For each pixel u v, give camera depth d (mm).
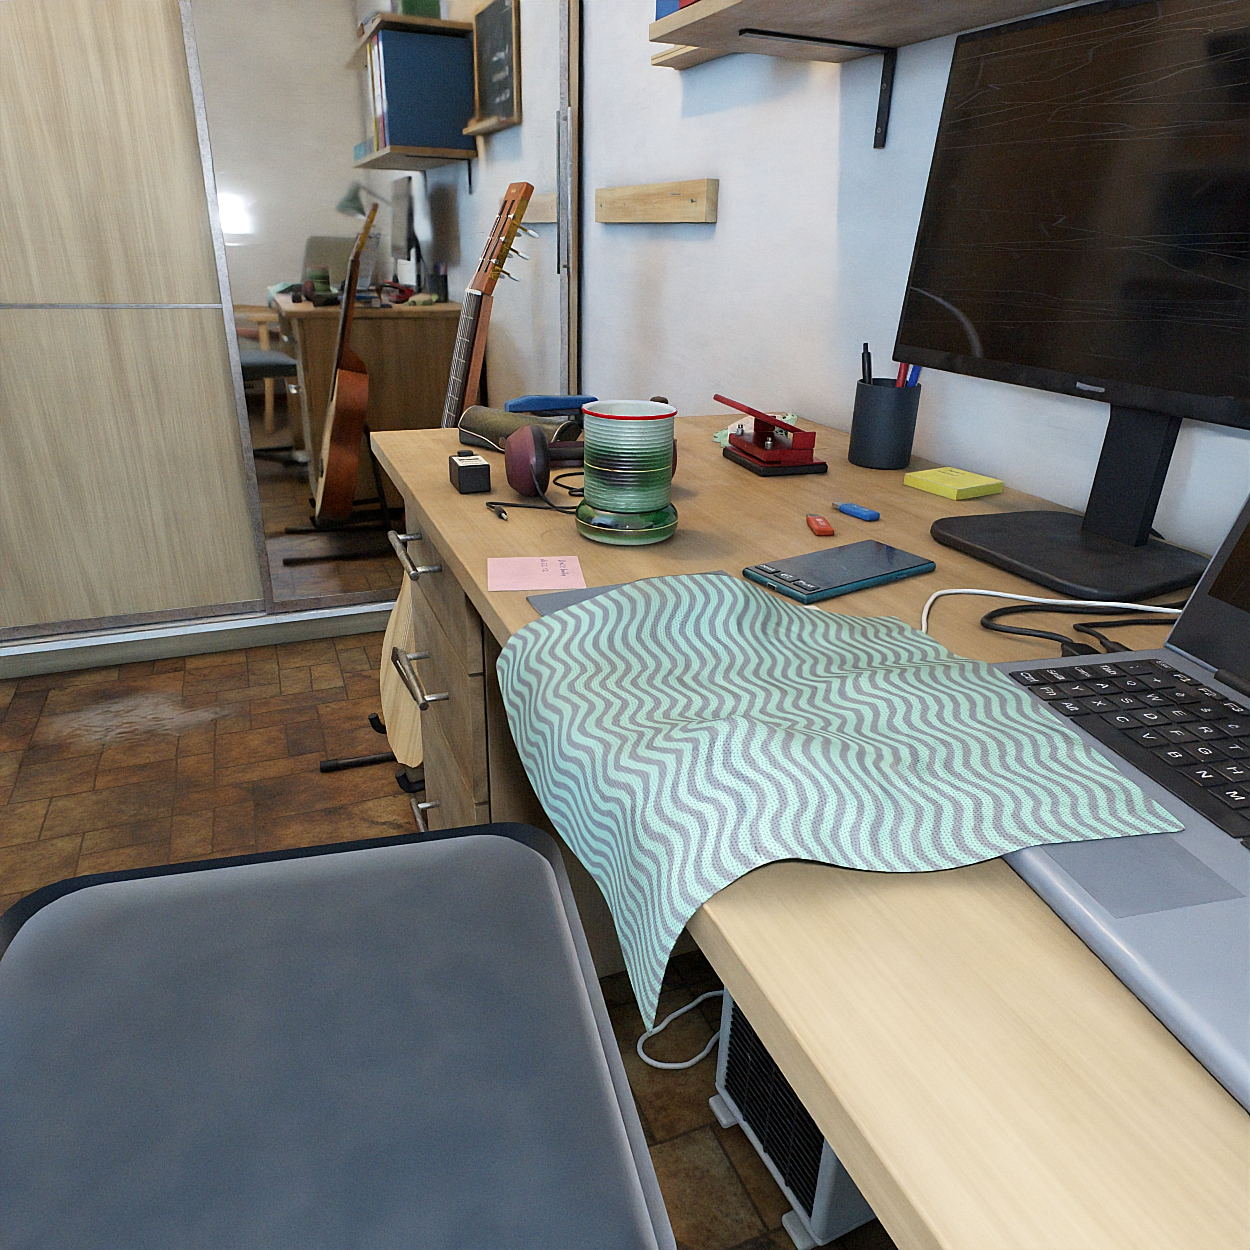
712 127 1586
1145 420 772
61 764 1783
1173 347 675
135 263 1913
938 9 944
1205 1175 270
